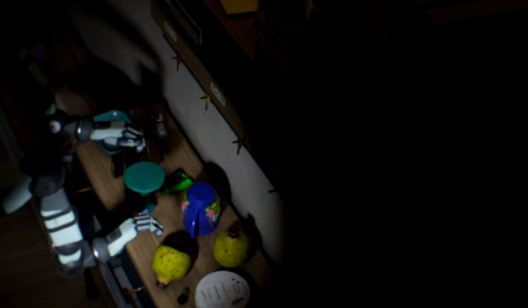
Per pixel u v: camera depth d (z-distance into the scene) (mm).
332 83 1509
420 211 960
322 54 1453
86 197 2335
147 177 2003
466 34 737
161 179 2002
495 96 826
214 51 1987
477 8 742
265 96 1798
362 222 943
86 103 2820
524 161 941
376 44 1374
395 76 798
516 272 1149
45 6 3337
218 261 1987
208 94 2104
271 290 1977
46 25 3242
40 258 2980
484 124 973
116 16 2685
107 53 2913
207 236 2085
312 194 1677
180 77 2294
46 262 2969
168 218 2118
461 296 1150
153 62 2473
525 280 1166
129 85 2776
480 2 750
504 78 805
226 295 1903
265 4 1461
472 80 787
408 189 874
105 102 2932
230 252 1956
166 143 2324
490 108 880
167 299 1932
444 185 903
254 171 2005
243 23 1627
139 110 2418
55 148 2738
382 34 1350
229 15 1631
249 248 1988
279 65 1455
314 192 1691
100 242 1809
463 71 772
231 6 1649
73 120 1888
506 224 1049
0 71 3009
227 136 2100
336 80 1517
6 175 1567
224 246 1961
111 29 2781
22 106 2878
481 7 744
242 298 1902
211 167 2274
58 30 3228
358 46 1426
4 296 2846
